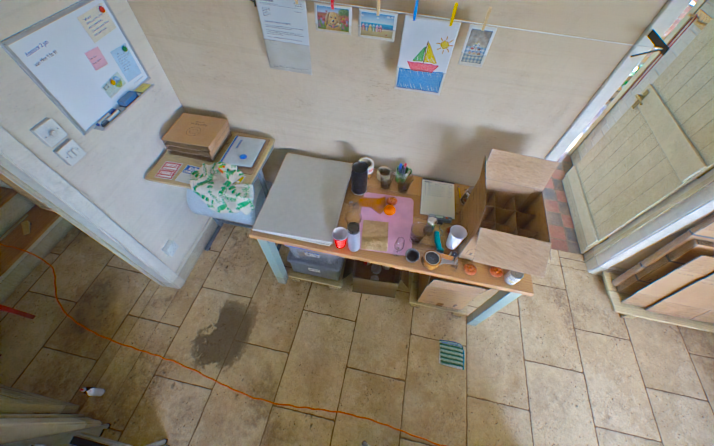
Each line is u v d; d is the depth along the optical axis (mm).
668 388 1991
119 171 1547
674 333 2207
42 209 2344
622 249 2167
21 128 1112
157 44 1568
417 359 2020
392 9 1214
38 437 1339
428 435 1780
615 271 2368
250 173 1719
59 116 1228
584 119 1407
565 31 1154
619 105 2692
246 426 1764
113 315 2090
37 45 1103
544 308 2271
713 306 2018
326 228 1635
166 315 2107
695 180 1746
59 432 1483
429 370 1984
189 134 1719
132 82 1511
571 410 1891
